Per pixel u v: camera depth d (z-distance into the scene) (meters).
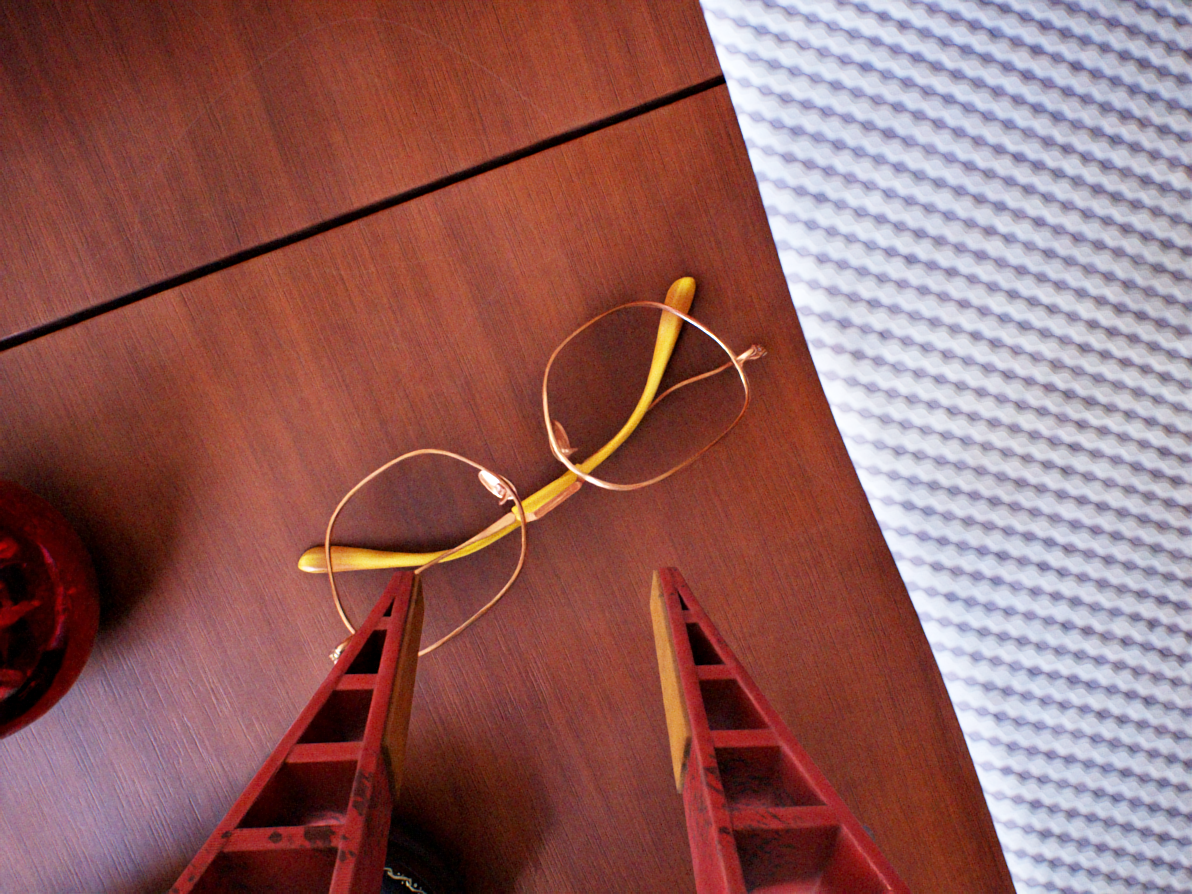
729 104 0.213
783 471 0.219
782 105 0.212
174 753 0.210
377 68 0.205
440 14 0.206
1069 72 0.217
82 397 0.204
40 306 0.202
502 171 0.209
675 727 0.140
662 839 0.222
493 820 0.218
